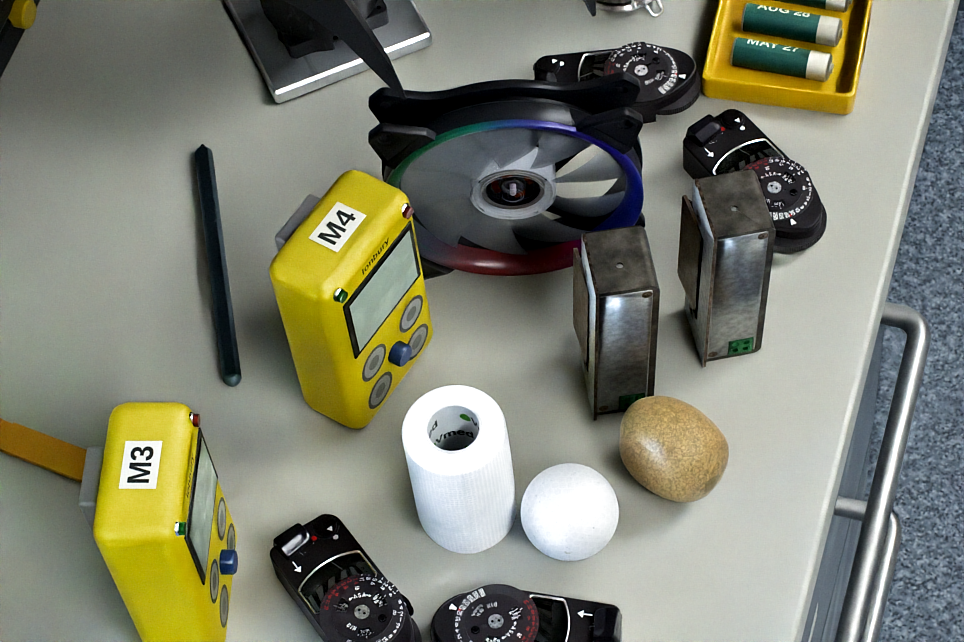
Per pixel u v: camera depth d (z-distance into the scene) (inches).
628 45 46.09
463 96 41.07
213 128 46.90
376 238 39.60
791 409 42.42
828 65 45.77
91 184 46.37
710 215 40.00
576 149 41.97
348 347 40.42
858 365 42.82
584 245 39.83
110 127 47.11
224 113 47.09
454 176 42.39
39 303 44.91
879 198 44.78
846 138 45.60
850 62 46.50
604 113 40.54
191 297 44.72
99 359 44.12
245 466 42.62
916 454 81.05
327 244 39.43
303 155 46.36
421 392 43.20
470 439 40.39
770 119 45.99
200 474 38.24
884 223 44.46
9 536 42.20
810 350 43.06
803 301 43.65
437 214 43.32
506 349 43.56
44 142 47.03
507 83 40.93
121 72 47.86
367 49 37.17
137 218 45.83
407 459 39.52
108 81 47.76
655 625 40.31
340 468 42.45
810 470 41.71
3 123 47.37
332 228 39.60
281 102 47.03
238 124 46.91
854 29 46.95
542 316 43.90
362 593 40.05
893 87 46.19
